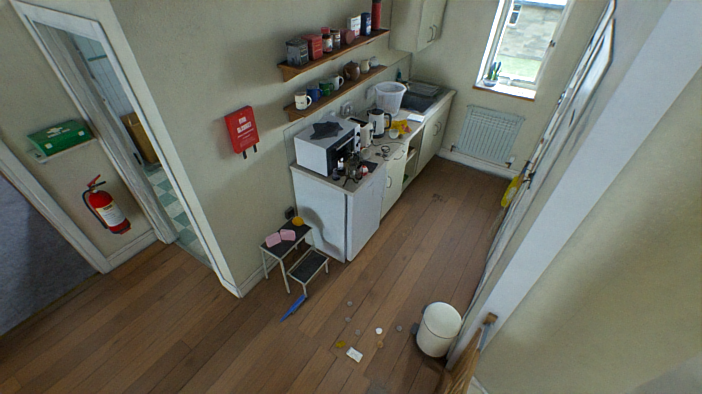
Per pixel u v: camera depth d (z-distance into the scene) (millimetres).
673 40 686
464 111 3580
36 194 2094
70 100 2065
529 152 3431
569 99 1845
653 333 1140
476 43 3117
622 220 980
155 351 2224
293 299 2533
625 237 1004
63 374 2110
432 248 2933
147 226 2891
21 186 2024
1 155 1879
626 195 933
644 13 869
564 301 1284
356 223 2498
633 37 869
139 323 2381
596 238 1059
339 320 2398
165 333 2322
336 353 2213
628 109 797
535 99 3105
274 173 2297
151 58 1312
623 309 1153
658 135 812
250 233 2332
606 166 898
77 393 2024
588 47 2465
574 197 999
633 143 832
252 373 2114
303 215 2720
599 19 2521
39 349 2235
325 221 2571
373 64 2655
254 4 1622
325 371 2123
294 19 1889
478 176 3776
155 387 2051
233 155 1898
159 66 1351
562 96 1945
